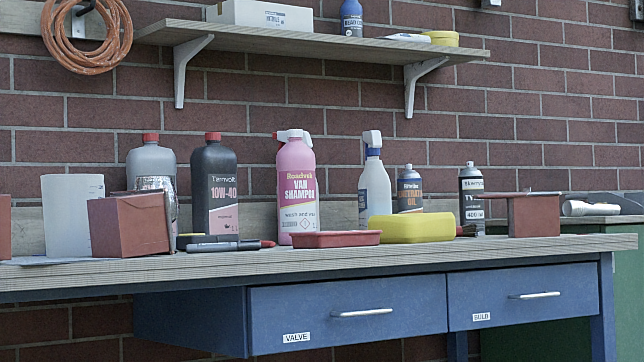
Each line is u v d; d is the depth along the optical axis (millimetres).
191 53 2180
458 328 1949
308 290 1752
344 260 1740
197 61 2282
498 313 2013
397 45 2367
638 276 2425
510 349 2625
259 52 2360
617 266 2382
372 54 2442
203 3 2299
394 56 2483
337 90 2506
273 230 2340
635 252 2423
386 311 1797
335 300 1784
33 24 2049
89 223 1647
